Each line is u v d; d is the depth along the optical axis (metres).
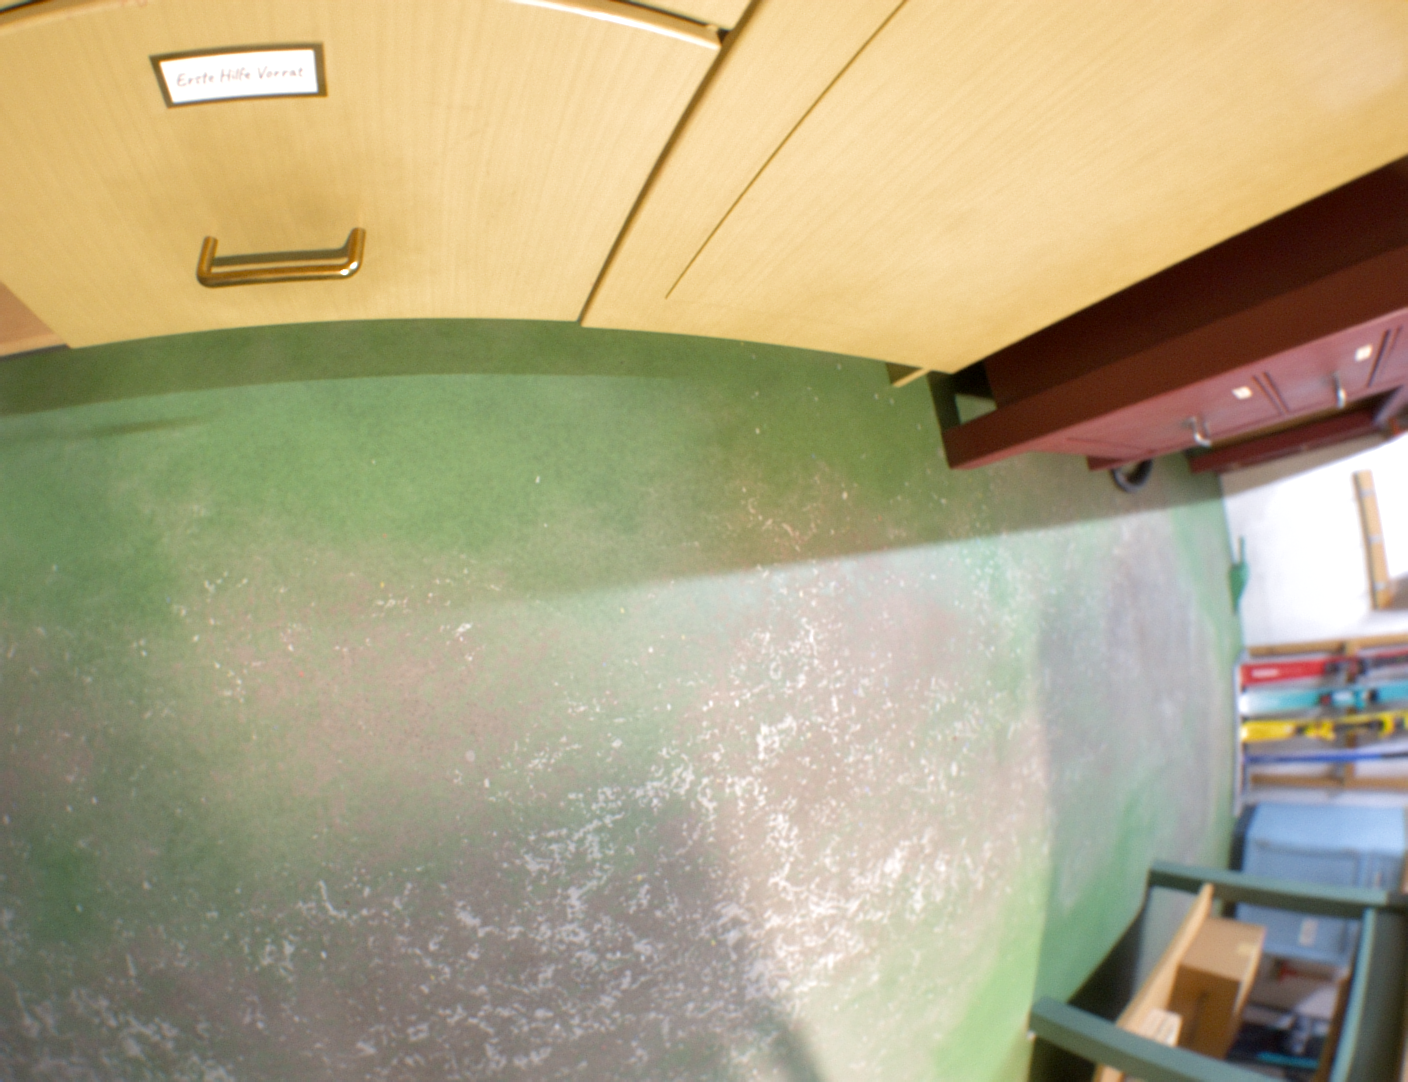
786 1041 0.519
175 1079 0.237
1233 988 0.580
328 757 0.394
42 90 0.087
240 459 0.398
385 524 0.451
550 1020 0.421
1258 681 1.524
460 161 0.240
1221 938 0.716
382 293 0.339
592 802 0.488
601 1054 0.431
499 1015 0.402
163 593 0.350
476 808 0.442
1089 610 0.949
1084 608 0.939
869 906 0.602
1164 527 1.269
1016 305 0.480
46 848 0.245
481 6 0.152
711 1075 0.472
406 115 0.199
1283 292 0.323
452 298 0.369
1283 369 0.392
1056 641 0.870
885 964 0.600
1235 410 0.581
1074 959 0.814
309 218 0.245
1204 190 0.263
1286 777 1.451
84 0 0.069
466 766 0.446
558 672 0.497
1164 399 0.487
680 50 0.194
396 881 0.396
